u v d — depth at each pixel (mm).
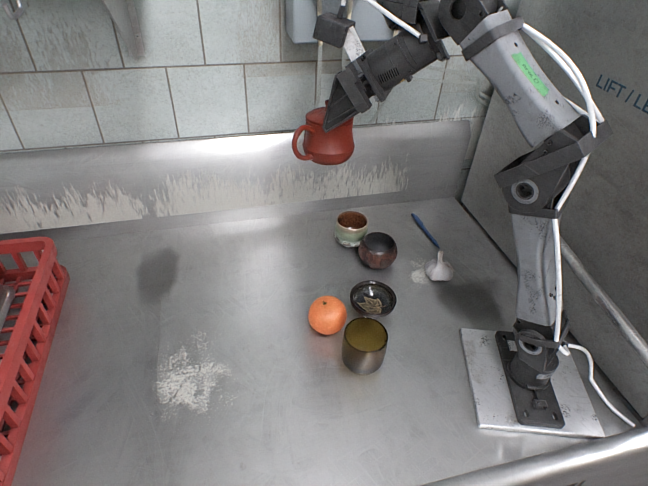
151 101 912
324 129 711
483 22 546
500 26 545
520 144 956
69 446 679
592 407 753
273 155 1028
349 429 718
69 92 864
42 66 824
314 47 922
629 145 705
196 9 825
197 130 976
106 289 929
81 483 640
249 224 1117
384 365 814
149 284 945
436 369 812
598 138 544
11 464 640
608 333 792
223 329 862
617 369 783
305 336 857
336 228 1038
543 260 646
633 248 721
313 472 665
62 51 816
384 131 1079
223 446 689
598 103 751
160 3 805
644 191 690
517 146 966
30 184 933
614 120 725
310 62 940
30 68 822
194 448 684
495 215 1076
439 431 722
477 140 1181
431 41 621
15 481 638
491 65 562
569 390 776
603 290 753
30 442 681
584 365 833
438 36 607
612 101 725
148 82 887
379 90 659
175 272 975
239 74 920
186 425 712
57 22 786
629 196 716
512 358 803
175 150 976
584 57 767
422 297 949
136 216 1044
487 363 812
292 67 937
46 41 800
